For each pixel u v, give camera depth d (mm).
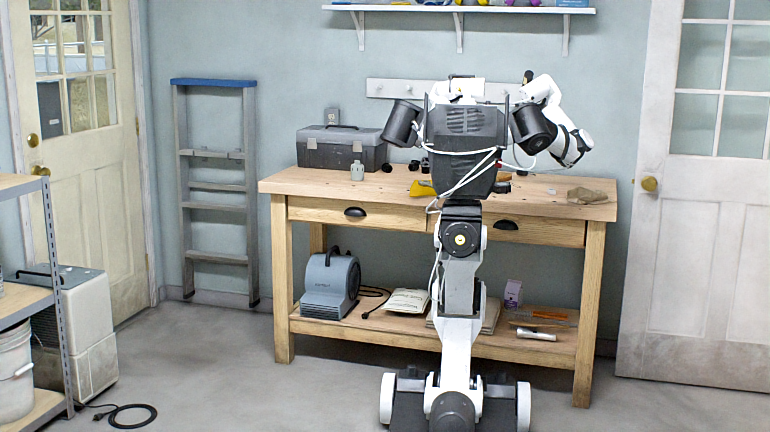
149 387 3256
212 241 4105
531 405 3154
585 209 2880
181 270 4210
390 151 3690
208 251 4128
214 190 4024
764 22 2904
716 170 3078
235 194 3993
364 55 3609
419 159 3659
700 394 3256
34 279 2989
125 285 3902
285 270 3368
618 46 3275
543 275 3625
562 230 2981
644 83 3065
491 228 3062
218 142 3946
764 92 2966
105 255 3729
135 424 2945
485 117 2347
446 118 2475
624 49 3271
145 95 3929
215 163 3982
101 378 3128
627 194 3420
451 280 2695
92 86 3524
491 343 3190
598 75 3329
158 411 3059
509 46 3407
